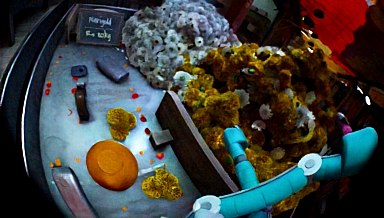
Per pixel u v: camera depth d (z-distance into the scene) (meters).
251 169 0.071
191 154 0.222
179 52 0.448
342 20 1.165
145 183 0.170
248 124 0.295
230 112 0.248
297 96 0.272
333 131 2.380
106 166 0.137
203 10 0.538
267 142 0.280
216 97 0.281
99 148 0.162
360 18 0.556
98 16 0.379
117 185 0.129
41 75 0.167
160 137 0.258
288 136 0.208
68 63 0.289
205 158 0.193
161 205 0.147
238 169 0.076
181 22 0.436
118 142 0.215
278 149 0.214
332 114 0.176
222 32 0.570
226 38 0.564
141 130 0.283
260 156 0.223
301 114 0.196
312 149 0.163
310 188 0.101
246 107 0.307
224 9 2.101
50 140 0.110
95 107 0.258
